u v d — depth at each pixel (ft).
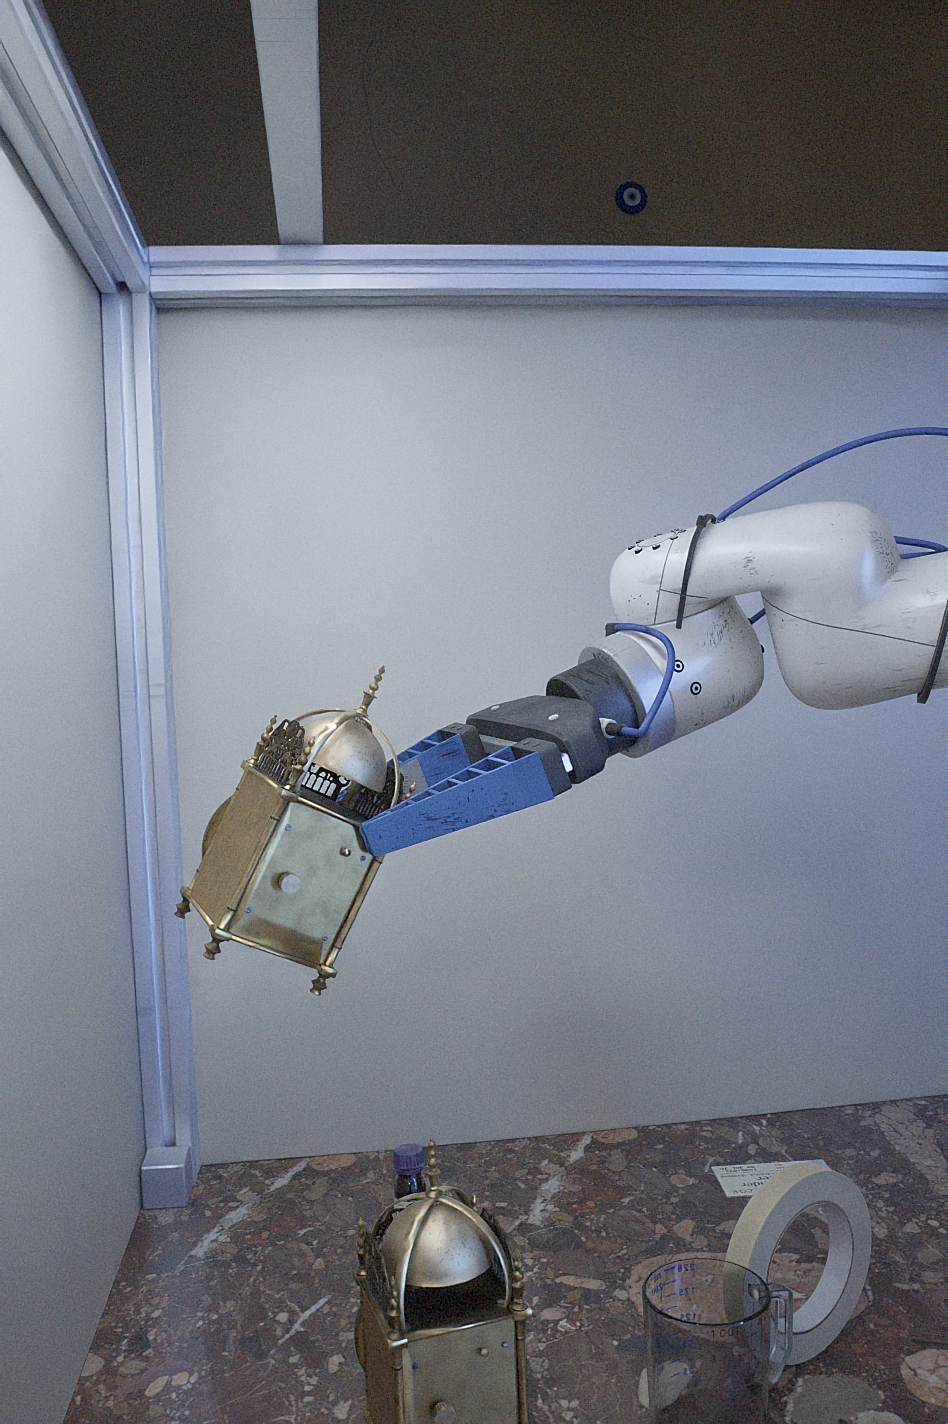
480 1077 3.298
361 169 8.151
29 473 2.206
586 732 2.020
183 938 3.136
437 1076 3.282
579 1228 2.753
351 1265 2.619
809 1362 2.157
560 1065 3.325
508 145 8.286
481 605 3.257
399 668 3.234
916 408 3.398
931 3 8.692
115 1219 2.631
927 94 8.708
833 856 3.408
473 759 2.338
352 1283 2.537
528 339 3.250
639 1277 2.510
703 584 2.165
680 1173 3.032
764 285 3.195
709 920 3.367
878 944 3.434
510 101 8.279
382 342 3.201
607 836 3.322
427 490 3.228
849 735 3.402
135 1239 2.776
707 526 2.252
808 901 3.403
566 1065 3.328
